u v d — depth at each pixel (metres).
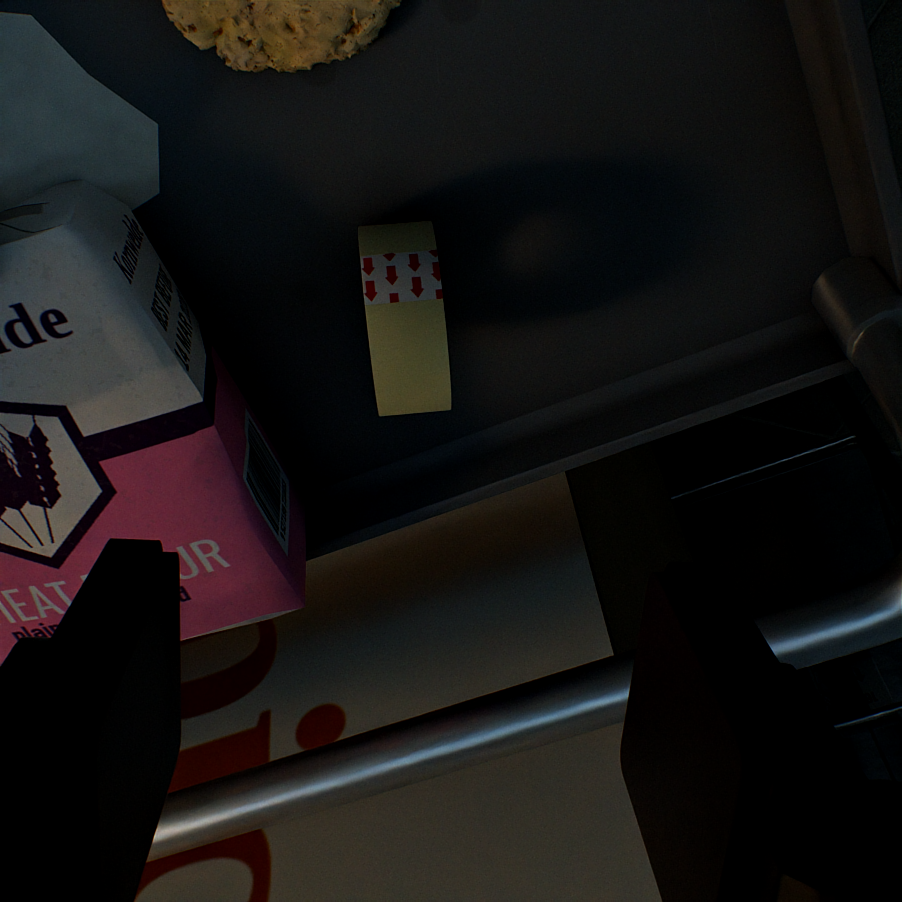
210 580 0.329
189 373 0.291
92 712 0.092
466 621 0.507
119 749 0.099
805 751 0.092
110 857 0.098
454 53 0.278
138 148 0.286
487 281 0.328
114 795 0.098
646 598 0.129
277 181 0.298
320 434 0.365
